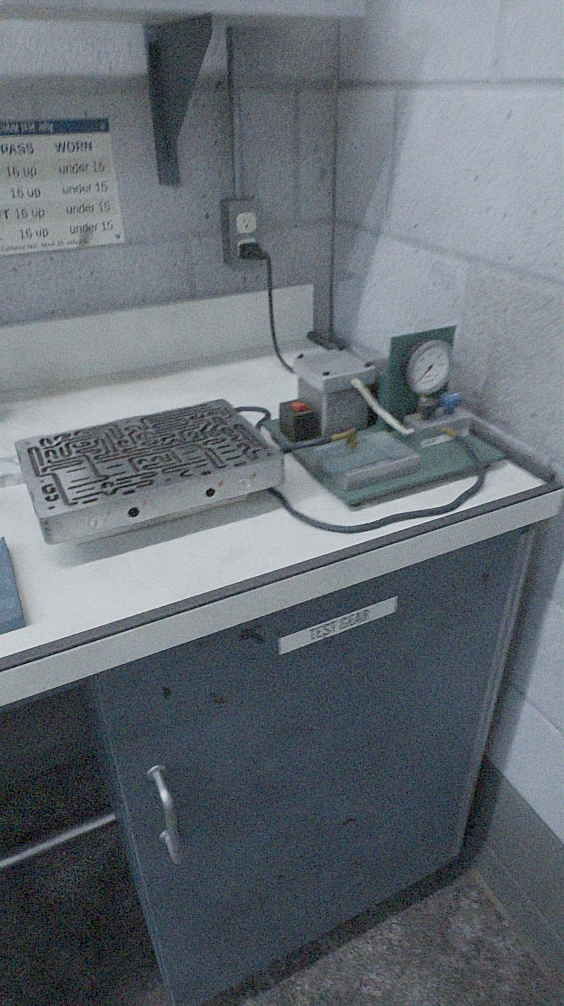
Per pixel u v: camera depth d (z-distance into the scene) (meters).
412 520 0.733
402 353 0.818
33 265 1.002
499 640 0.910
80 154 0.957
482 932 1.225
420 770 0.993
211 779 0.770
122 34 0.913
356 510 0.751
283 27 0.999
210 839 0.829
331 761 0.868
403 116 0.950
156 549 0.692
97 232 1.017
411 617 0.794
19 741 1.445
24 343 1.028
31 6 0.657
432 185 0.933
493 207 0.843
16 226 0.964
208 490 0.705
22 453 0.726
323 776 0.877
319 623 0.722
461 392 0.990
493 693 0.968
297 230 1.166
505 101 0.784
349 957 1.192
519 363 0.870
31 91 0.900
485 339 0.916
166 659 0.644
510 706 1.080
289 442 0.851
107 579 0.651
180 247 1.088
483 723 1.008
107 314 1.064
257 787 0.820
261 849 0.896
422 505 0.759
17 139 0.914
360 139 1.055
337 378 0.811
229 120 1.028
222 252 1.124
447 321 0.978
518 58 0.753
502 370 0.902
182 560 0.676
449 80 0.856
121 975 1.172
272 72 1.023
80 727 1.507
